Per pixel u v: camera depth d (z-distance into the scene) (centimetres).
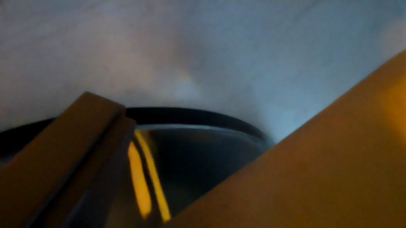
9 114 13.6
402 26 16.7
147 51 13.5
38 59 12.4
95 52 12.9
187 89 15.5
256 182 5.2
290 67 16.4
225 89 16.1
